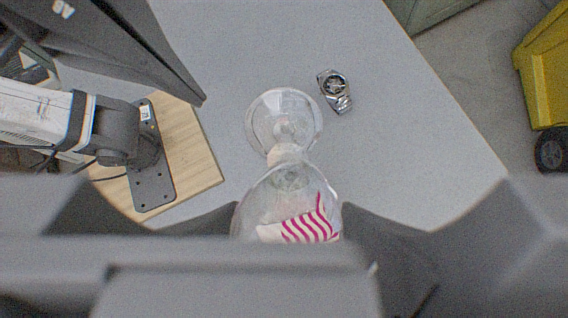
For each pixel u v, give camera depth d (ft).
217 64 1.932
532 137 4.041
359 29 1.868
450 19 4.612
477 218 0.165
